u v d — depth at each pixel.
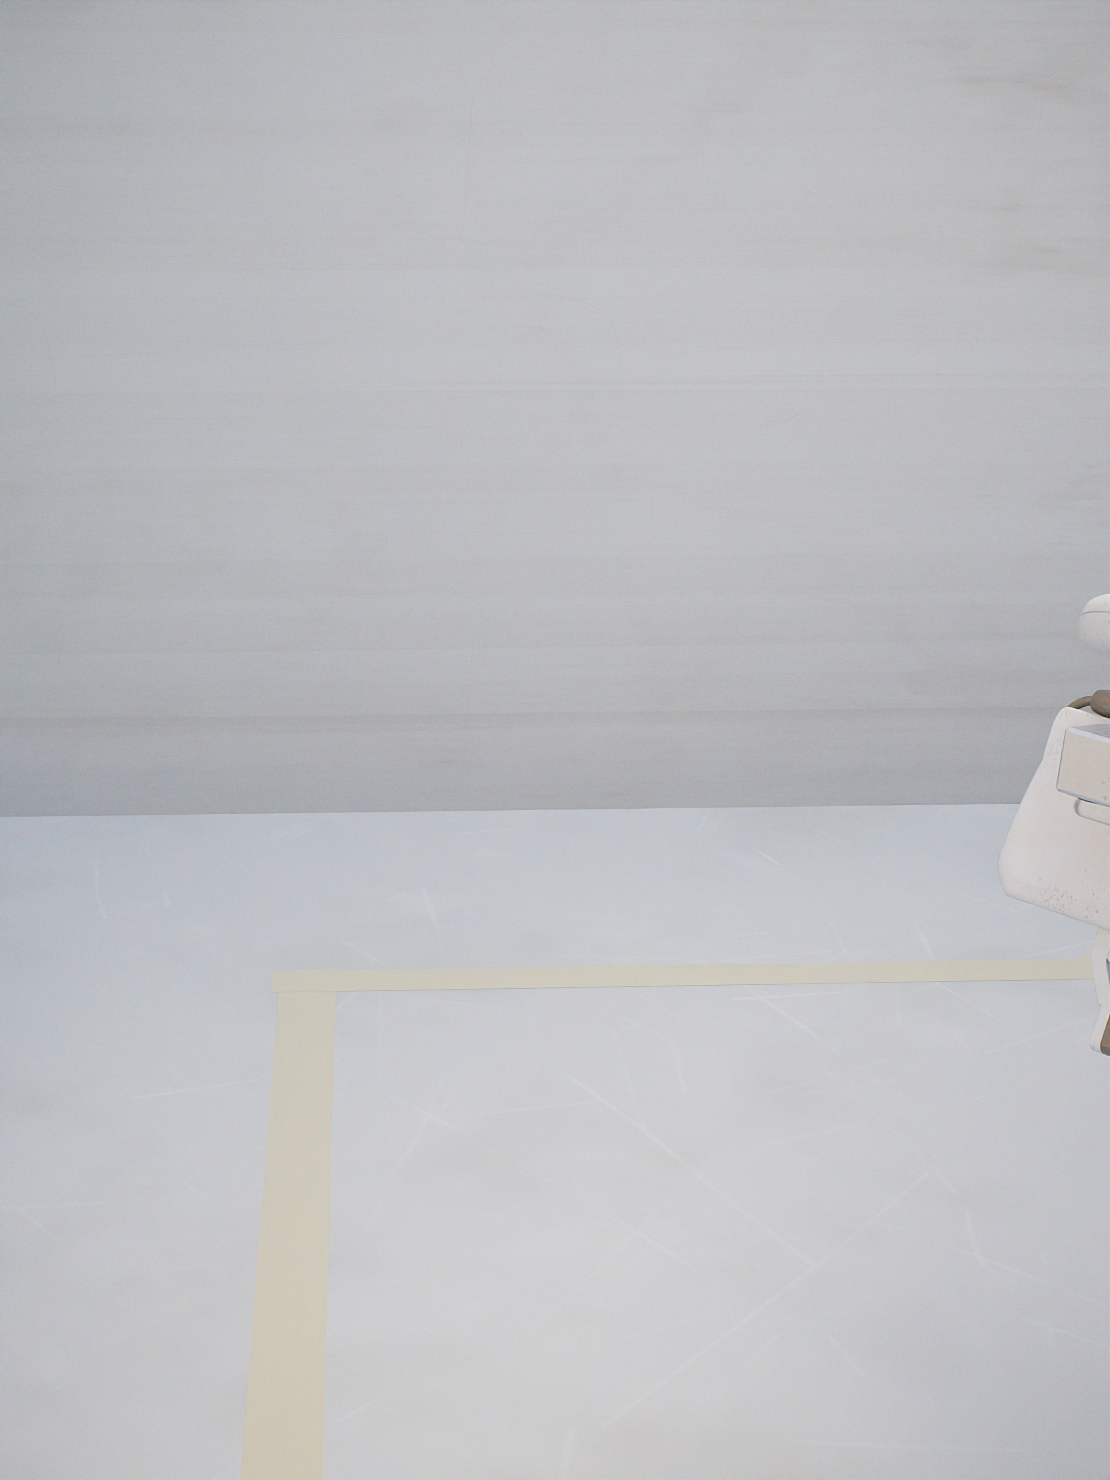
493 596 2.273
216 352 2.198
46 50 2.122
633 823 2.065
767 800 2.343
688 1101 1.587
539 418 2.234
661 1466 1.217
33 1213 1.445
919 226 2.214
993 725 2.340
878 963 1.795
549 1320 1.341
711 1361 1.305
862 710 2.327
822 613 2.300
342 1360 1.303
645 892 1.921
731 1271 1.391
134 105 2.139
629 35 2.154
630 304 2.214
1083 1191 1.480
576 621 2.285
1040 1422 1.255
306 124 2.154
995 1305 1.359
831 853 2.003
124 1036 1.671
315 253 2.182
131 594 2.249
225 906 1.888
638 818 2.076
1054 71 2.188
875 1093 1.600
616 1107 1.578
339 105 2.151
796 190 2.198
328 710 2.290
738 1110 1.576
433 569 2.263
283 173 2.163
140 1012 1.707
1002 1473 1.214
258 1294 1.363
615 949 1.816
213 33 2.129
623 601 2.283
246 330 2.195
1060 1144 1.536
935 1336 1.329
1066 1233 1.433
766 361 2.236
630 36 2.154
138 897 1.903
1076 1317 1.348
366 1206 1.456
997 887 1.937
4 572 2.235
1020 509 2.288
